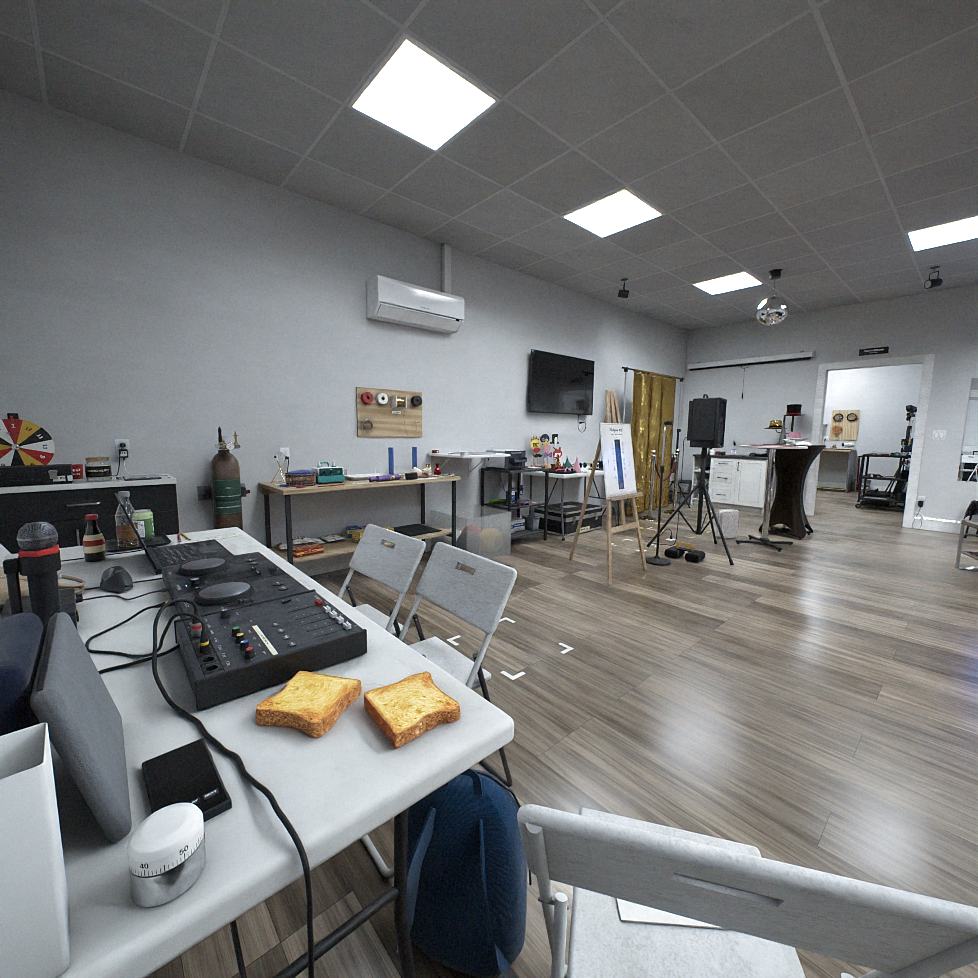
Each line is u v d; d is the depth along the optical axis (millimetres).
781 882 411
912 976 453
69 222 2498
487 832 933
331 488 3068
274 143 2705
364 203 3411
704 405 4149
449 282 4167
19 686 436
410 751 624
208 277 2959
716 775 1540
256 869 456
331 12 1853
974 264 4519
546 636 2576
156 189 2736
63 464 2376
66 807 527
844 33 1929
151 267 2757
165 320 2829
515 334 4891
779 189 3165
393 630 1654
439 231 3879
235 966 981
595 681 2115
